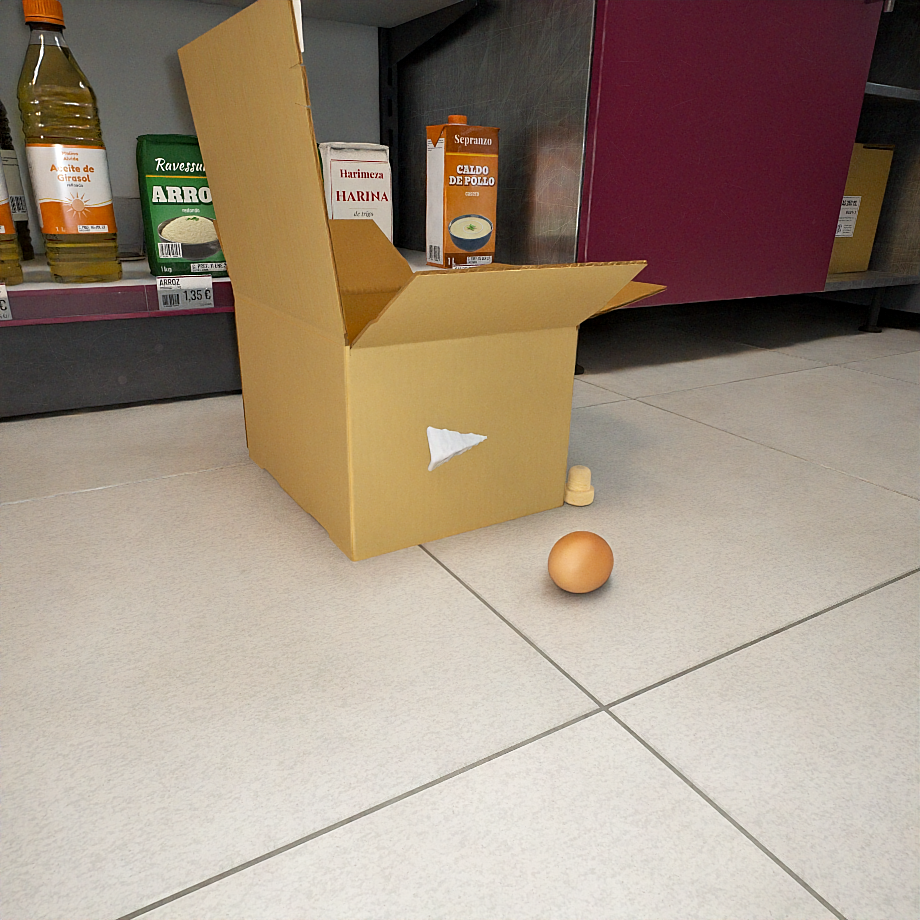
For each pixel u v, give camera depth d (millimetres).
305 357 539
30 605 469
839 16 1054
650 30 895
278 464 648
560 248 995
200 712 378
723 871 296
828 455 771
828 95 1096
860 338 1405
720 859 302
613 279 491
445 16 1094
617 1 858
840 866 300
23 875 288
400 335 476
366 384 490
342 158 1011
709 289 1100
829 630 462
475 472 567
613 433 825
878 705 395
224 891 283
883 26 1398
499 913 277
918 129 1376
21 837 304
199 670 411
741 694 401
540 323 540
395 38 1235
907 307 1472
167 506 616
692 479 699
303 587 497
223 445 761
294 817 317
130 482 663
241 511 610
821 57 1062
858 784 341
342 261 753
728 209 1066
